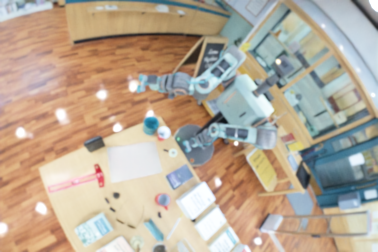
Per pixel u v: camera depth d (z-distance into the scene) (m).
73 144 1.368
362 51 1.286
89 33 1.866
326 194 2.602
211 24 3.268
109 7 1.606
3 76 1.147
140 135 0.947
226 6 3.236
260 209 2.028
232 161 2.191
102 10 1.543
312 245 2.178
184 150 1.644
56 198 0.581
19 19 1.503
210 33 3.593
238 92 0.856
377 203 1.575
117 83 1.923
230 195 1.922
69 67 1.685
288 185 2.549
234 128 0.666
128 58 2.205
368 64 1.292
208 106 2.156
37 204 0.962
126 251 0.593
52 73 1.534
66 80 1.598
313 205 2.695
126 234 0.664
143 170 0.855
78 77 1.694
